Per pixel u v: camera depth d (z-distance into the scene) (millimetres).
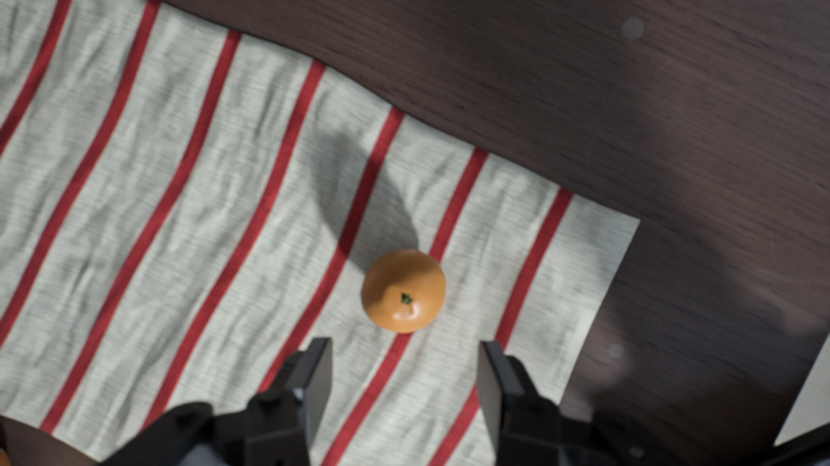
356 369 268
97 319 274
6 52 278
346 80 270
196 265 272
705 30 265
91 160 275
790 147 263
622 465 90
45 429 273
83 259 275
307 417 114
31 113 277
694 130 265
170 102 274
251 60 273
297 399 114
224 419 105
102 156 275
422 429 266
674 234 264
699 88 265
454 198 267
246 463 77
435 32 271
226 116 273
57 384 273
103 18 276
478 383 148
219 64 273
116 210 274
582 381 265
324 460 268
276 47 272
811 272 261
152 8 275
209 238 272
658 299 264
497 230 266
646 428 98
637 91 266
